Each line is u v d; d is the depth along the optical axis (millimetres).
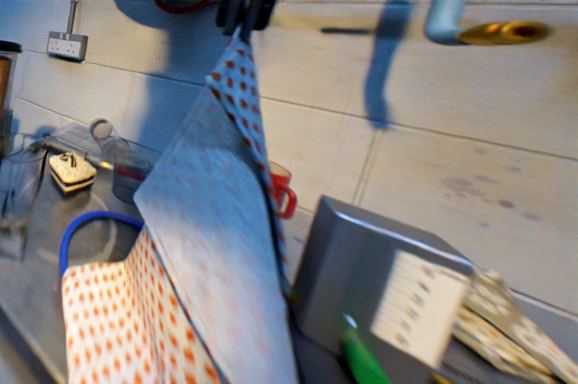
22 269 275
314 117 458
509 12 339
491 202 348
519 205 335
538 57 327
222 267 137
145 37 658
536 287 328
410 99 391
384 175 407
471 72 357
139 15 668
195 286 146
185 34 596
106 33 731
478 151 354
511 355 248
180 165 174
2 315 235
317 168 456
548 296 323
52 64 866
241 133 139
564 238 316
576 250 312
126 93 692
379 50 410
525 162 332
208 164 156
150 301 199
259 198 138
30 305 239
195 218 156
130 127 685
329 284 211
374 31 413
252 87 154
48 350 207
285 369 117
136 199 208
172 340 171
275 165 461
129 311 233
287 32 481
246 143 139
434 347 178
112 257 306
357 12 425
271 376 116
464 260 172
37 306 239
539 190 326
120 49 703
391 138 402
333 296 210
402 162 396
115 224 363
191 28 588
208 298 139
